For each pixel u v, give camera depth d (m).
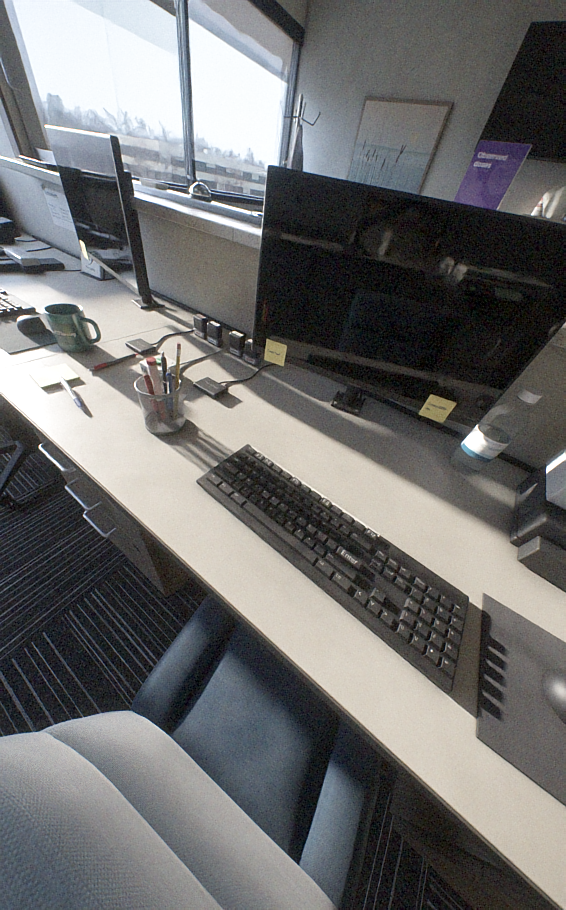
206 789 0.297
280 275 0.508
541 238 0.355
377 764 0.473
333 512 0.458
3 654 0.827
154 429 0.536
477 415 0.519
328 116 2.530
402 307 0.462
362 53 2.221
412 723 0.295
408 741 0.285
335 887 0.381
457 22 1.903
